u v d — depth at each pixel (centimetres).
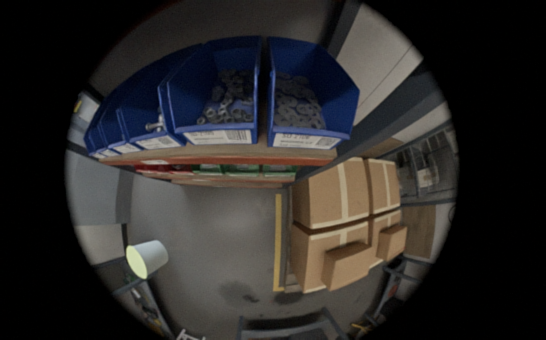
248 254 86.7
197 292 69.5
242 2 7.7
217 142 20.7
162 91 11.7
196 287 71.6
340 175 57.7
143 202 93.2
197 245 86.4
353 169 58.9
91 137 11.1
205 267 80.4
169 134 16.1
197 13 8.2
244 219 95.3
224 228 92.5
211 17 10.4
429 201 27.1
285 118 20.3
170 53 15.7
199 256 83.4
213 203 98.0
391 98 7.1
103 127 11.6
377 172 58.9
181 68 12.2
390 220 49.4
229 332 48.8
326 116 22.0
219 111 21.1
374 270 73.2
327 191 55.3
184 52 17.2
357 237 48.0
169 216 92.0
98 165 44.9
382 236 43.9
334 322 35.4
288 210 88.3
